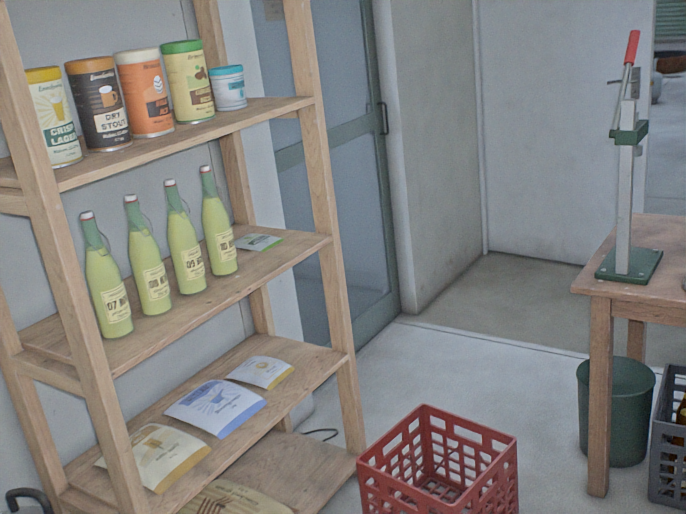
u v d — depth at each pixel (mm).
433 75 3324
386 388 2907
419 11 3139
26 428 1697
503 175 3901
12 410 1699
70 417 1841
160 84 1590
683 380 2707
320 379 2083
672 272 1910
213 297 1722
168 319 1634
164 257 2048
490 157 3913
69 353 1532
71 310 1352
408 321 3441
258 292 2332
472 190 3872
